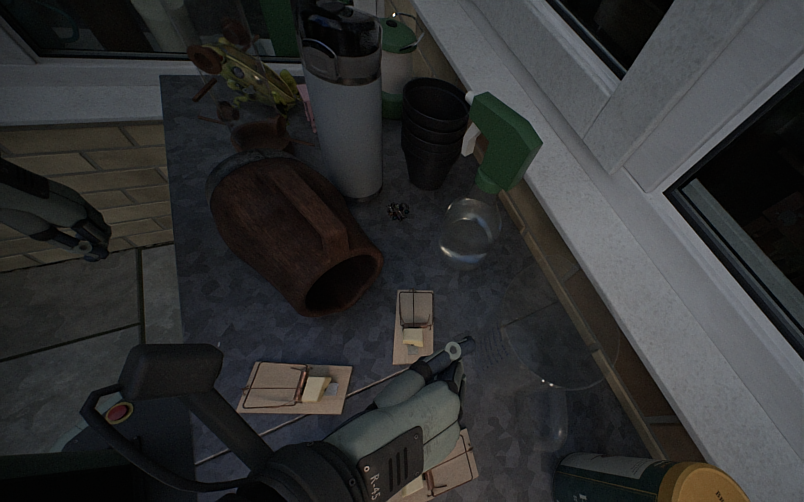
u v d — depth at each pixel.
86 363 0.924
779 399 0.308
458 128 0.424
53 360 0.906
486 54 0.544
